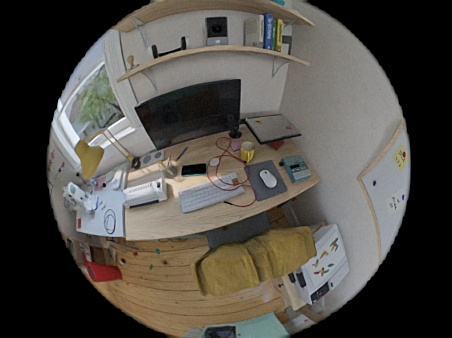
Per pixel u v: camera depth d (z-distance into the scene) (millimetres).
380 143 153
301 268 303
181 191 557
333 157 481
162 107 404
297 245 269
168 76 423
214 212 519
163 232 446
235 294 637
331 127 439
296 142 782
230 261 267
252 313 424
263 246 333
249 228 705
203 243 1011
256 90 661
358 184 318
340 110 339
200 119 531
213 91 433
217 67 474
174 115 461
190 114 489
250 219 749
